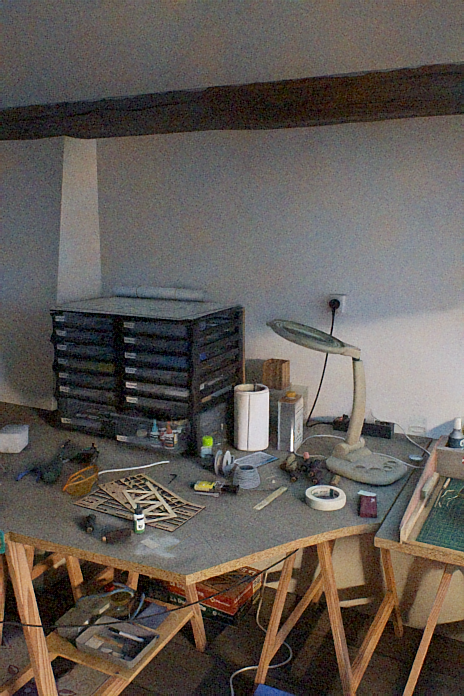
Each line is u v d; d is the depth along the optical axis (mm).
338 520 1664
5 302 2738
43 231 2630
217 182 2504
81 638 2065
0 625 1768
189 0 1714
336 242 2331
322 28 1768
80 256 2713
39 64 2209
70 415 2380
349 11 1673
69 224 2635
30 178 2652
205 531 1607
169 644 2368
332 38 1812
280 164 2374
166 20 1827
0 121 2673
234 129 2367
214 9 1742
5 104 2612
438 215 2154
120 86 2304
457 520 1637
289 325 2028
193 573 1420
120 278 2800
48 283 2627
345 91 2007
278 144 2364
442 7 1607
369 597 2530
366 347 2351
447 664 2265
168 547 1530
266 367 2387
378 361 2340
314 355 2450
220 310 2196
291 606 2600
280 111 2119
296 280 2428
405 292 2251
